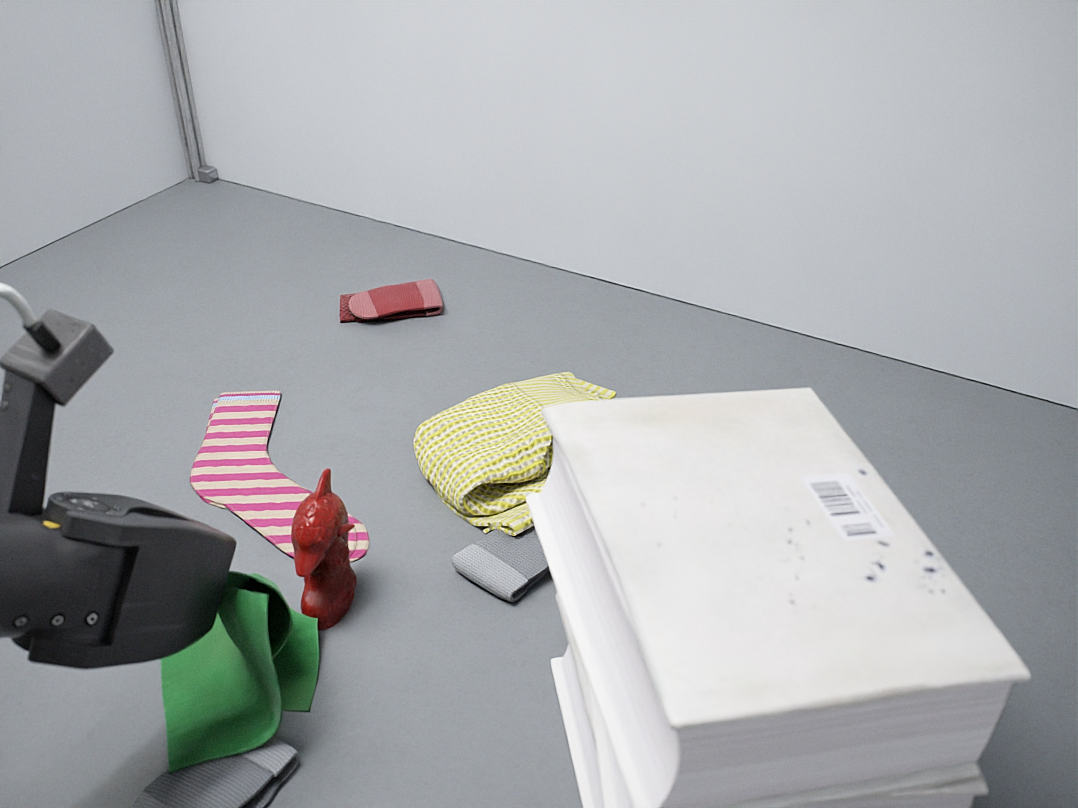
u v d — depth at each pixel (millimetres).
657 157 1139
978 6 905
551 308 1203
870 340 1110
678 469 601
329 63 1314
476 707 751
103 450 1004
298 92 1364
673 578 523
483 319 1186
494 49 1181
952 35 927
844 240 1073
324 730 737
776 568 540
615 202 1194
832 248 1084
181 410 1055
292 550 881
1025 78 913
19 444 585
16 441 586
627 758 519
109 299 1242
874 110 995
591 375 1091
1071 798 679
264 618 674
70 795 695
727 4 1020
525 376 1092
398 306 1180
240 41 1374
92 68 1345
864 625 511
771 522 570
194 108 1475
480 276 1268
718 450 621
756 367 1098
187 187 1501
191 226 1397
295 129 1398
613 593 557
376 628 814
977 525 895
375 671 780
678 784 485
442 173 1304
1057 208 950
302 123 1386
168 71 1442
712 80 1065
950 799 536
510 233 1293
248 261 1312
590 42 1115
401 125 1301
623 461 600
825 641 500
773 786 502
